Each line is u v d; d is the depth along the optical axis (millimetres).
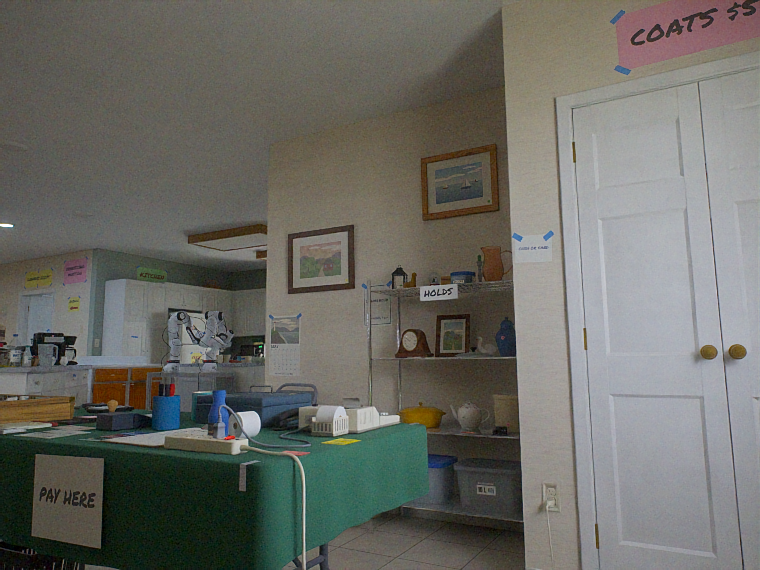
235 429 1479
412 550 2789
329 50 3021
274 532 1093
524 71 2566
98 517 1299
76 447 1392
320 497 1230
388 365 3595
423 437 1707
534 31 2565
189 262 9480
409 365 3522
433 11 2690
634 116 2310
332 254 3888
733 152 2128
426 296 3060
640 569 2114
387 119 3814
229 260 9329
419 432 1688
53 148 4365
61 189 5403
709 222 2132
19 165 4734
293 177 4166
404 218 3660
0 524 1511
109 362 7436
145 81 3335
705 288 2114
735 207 2100
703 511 2042
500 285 3046
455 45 2985
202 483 1171
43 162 4668
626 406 2203
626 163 2307
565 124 2434
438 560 2647
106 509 1307
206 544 1146
